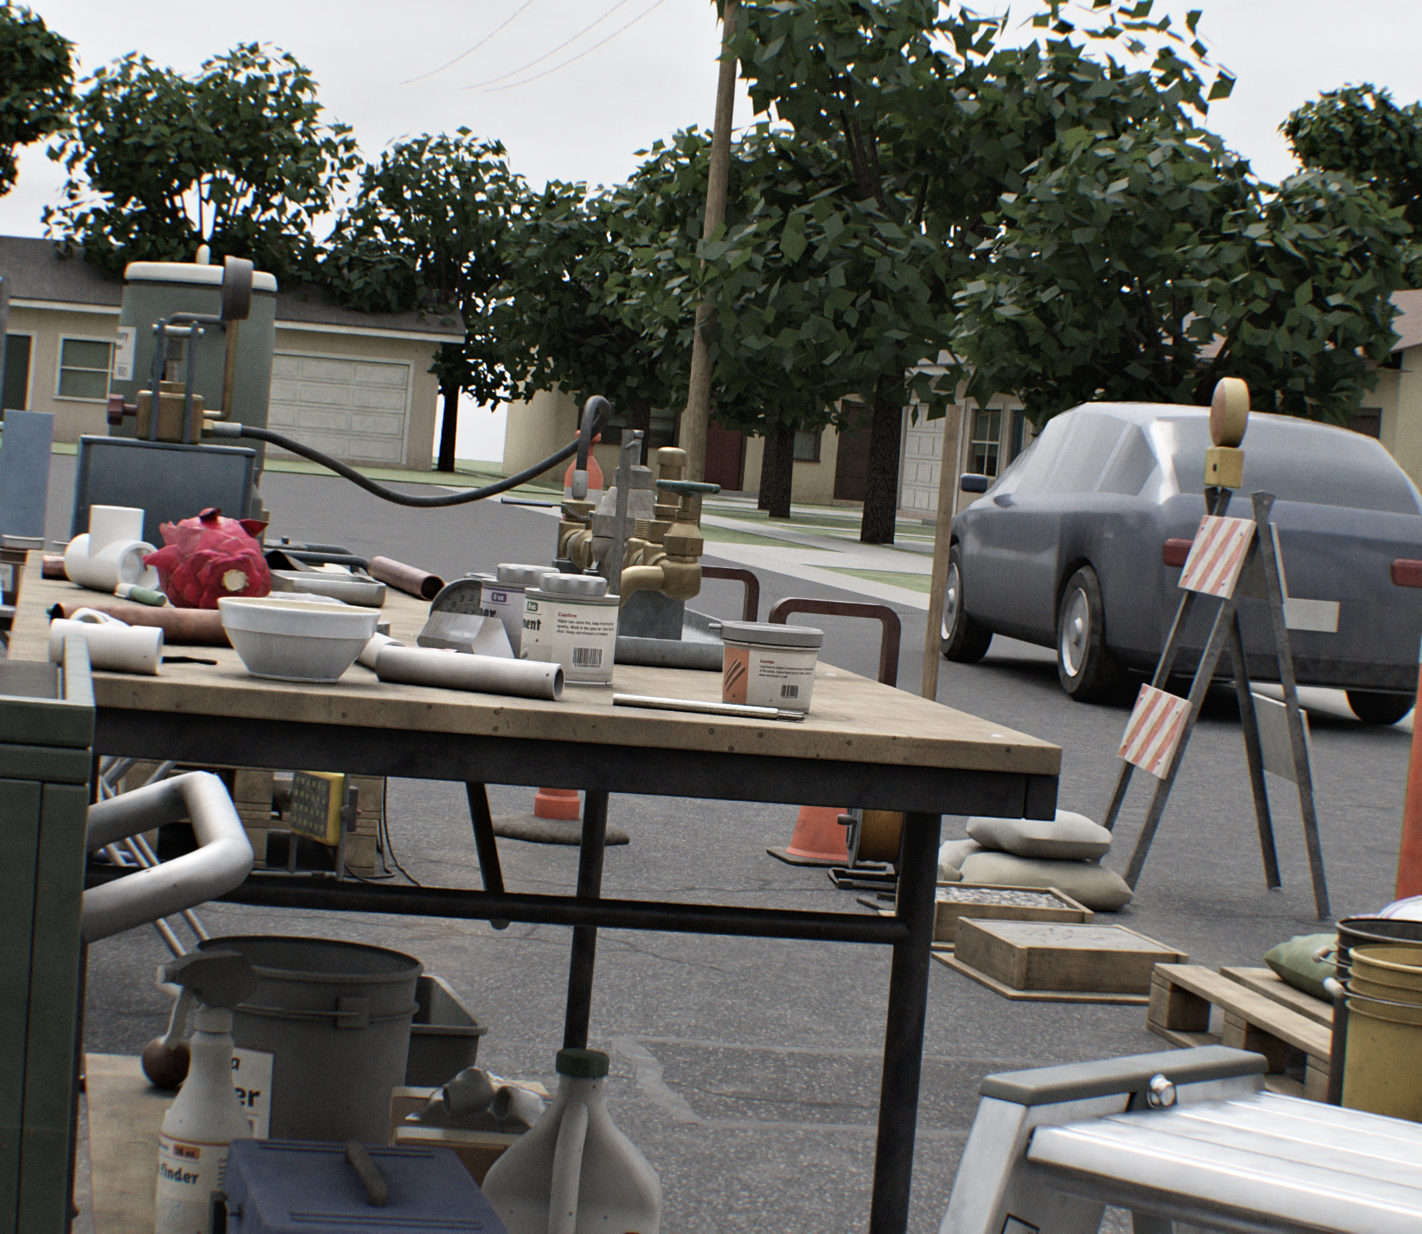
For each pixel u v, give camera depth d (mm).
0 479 6831
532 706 2459
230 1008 3440
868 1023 6579
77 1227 4355
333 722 2412
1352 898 9323
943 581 8271
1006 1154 1602
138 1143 3645
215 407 6299
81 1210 4451
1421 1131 1664
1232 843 10540
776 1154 5261
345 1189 2671
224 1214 2759
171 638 2744
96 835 1904
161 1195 3205
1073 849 8595
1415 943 5521
